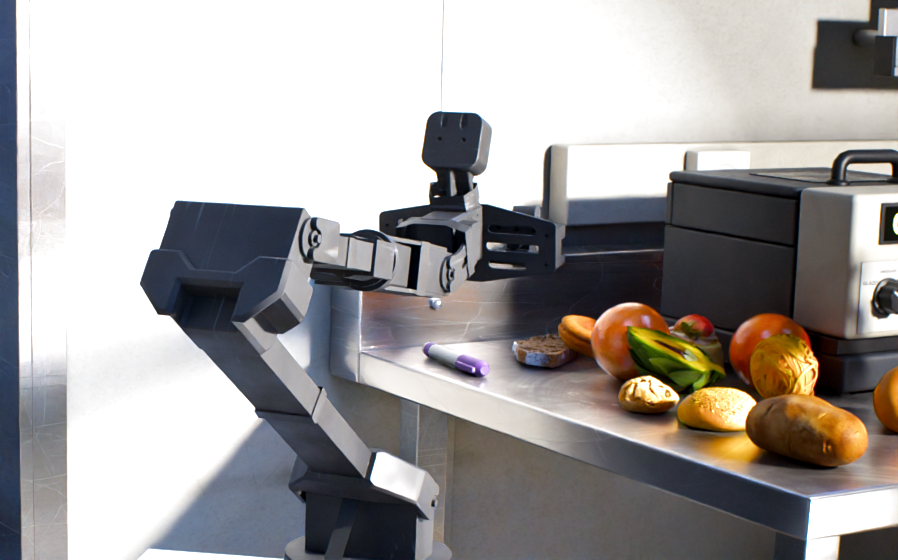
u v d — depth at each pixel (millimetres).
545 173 2316
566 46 2295
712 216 2065
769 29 2419
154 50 2077
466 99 2250
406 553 1390
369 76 2192
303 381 1242
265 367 1199
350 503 1392
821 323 1923
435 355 2099
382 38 2189
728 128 2420
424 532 1397
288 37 2140
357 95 2190
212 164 2131
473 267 1475
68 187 2066
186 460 2187
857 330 1894
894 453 1669
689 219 2101
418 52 2212
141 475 2167
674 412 1843
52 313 2082
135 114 2082
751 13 2403
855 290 1885
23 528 2115
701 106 2396
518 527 2398
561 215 2300
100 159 2075
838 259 1893
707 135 2408
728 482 1609
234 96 2127
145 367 2144
